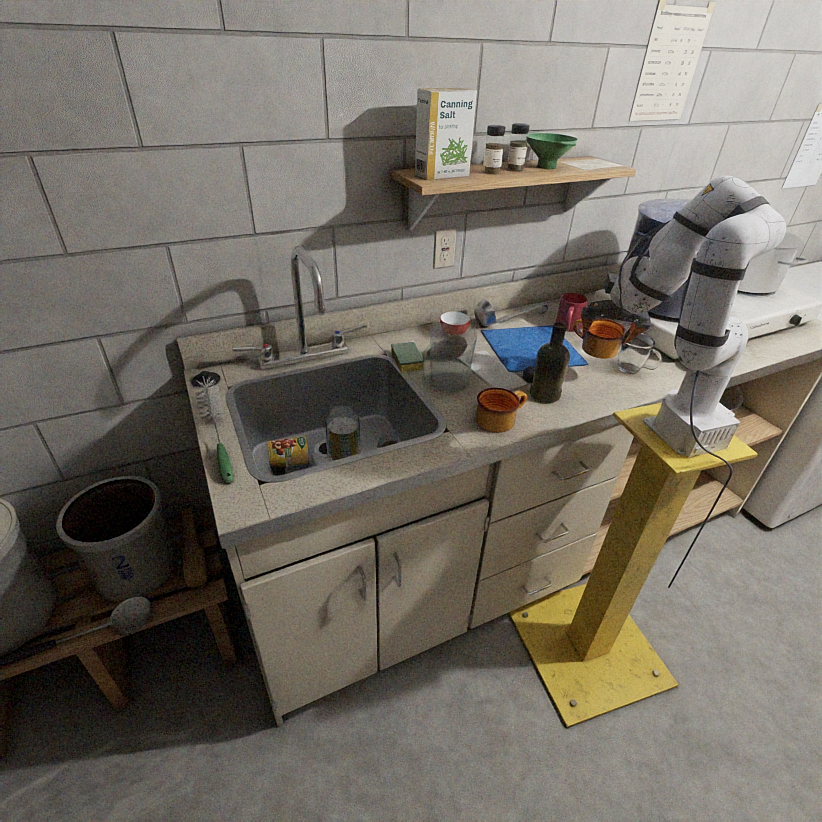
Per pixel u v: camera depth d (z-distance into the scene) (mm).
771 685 1630
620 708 1559
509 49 1287
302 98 1151
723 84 1635
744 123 1766
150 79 1019
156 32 984
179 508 1634
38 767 1387
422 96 1163
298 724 1493
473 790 1378
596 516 1578
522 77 1341
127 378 1330
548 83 1381
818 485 2058
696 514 2063
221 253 1260
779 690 1618
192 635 1698
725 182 908
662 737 1498
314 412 1458
